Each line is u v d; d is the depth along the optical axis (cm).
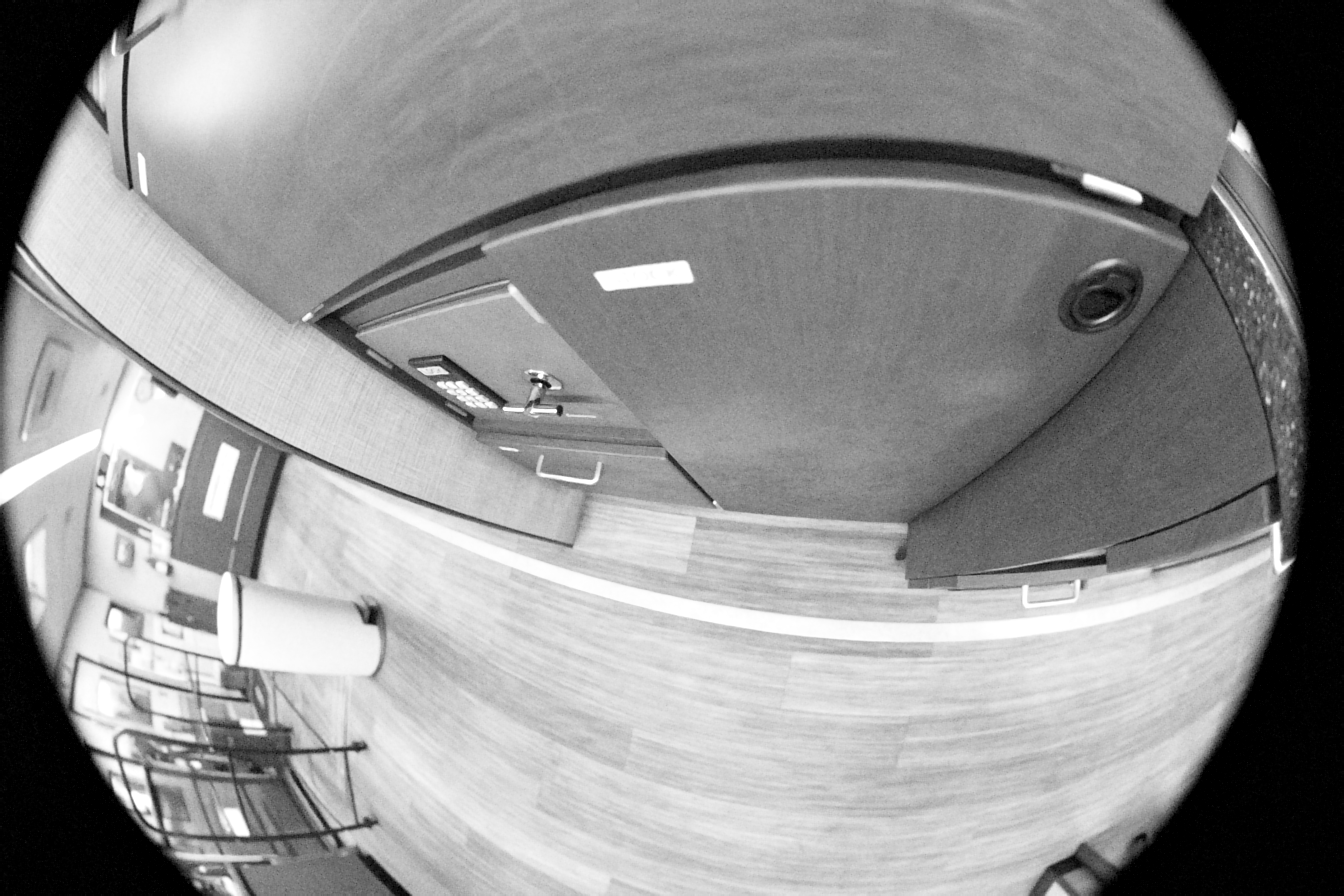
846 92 8.5
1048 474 21.0
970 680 51.6
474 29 7.7
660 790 64.6
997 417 23.3
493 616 103.0
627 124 11.7
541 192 15.5
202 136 7.4
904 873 28.0
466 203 16.4
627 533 100.7
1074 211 7.4
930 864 26.3
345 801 78.2
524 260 20.2
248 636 60.1
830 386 26.1
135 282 11.8
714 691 74.3
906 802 41.9
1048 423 21.6
